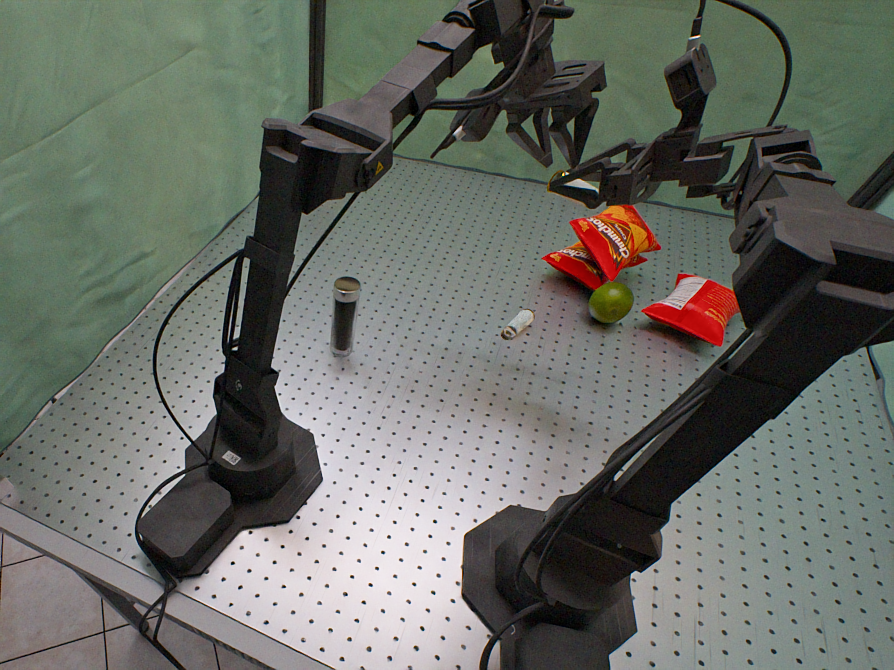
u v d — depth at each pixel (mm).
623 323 905
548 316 921
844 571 620
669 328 894
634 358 851
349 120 460
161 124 830
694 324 844
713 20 903
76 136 687
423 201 1178
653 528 450
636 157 580
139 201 853
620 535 473
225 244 1088
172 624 1414
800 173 414
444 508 686
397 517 679
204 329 921
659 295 950
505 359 857
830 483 696
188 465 727
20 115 605
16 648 1383
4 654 1374
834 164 970
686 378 821
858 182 976
